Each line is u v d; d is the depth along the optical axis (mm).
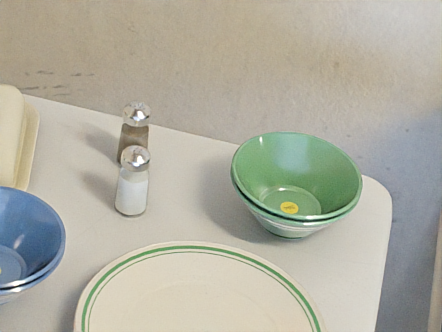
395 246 2103
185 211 1486
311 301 1355
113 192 1494
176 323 1325
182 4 1900
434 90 1903
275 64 1932
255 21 1893
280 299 1362
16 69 2038
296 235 1454
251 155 1488
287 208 1487
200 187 1523
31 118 1562
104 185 1501
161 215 1475
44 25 1974
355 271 1447
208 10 1898
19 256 1361
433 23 1833
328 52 1900
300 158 1513
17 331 1306
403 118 1945
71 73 2020
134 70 1992
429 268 2117
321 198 1499
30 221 1360
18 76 2046
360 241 1488
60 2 1942
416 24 1840
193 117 2025
